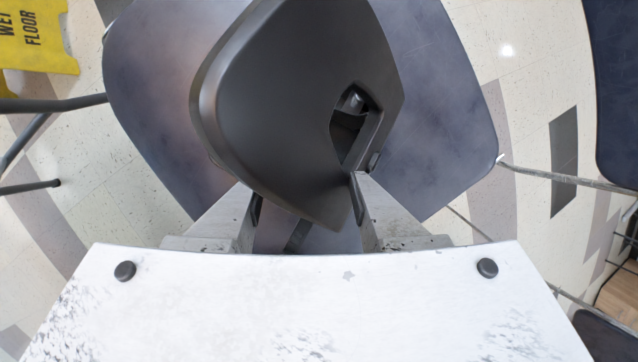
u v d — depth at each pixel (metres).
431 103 0.267
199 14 0.201
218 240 0.076
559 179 0.228
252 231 0.106
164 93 0.222
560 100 0.775
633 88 0.113
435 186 0.300
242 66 0.061
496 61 0.689
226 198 0.103
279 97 0.075
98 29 0.493
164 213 0.709
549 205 0.958
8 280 0.686
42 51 0.394
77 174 0.618
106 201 0.665
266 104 0.072
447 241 0.077
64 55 0.460
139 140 0.252
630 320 1.203
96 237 0.697
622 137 0.138
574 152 0.883
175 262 0.051
